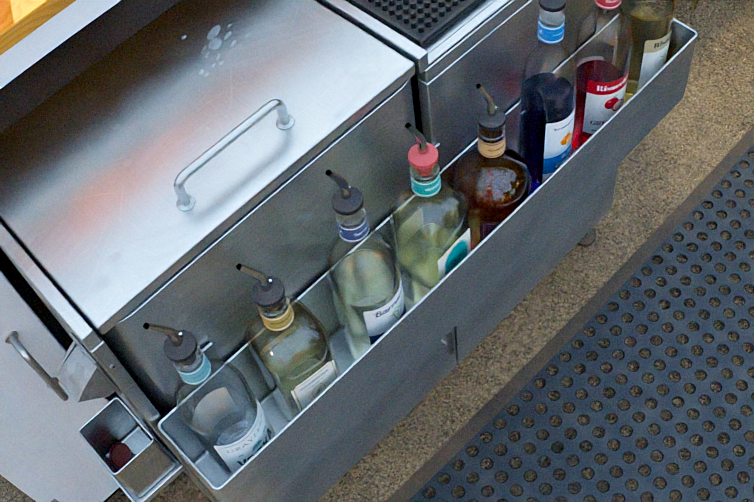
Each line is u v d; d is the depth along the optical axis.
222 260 0.885
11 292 1.016
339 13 0.990
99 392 0.890
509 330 1.649
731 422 1.506
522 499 1.472
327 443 1.046
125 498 1.542
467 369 1.616
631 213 1.757
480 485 1.492
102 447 1.056
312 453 1.031
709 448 1.486
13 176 0.907
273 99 0.874
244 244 0.897
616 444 1.511
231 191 0.866
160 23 1.007
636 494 1.453
